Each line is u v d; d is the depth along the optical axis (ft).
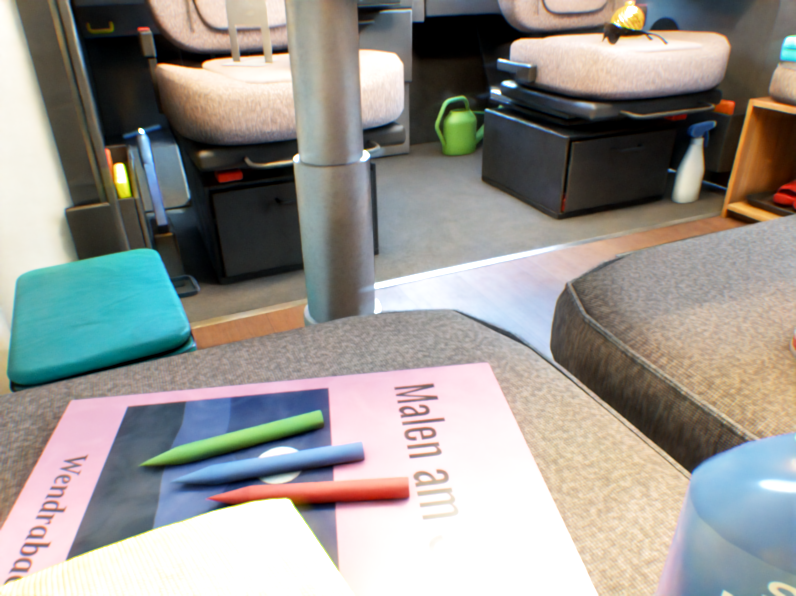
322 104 2.095
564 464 0.960
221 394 1.104
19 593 0.472
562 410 1.078
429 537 0.815
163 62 7.410
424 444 0.977
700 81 5.215
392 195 6.693
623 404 1.327
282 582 0.506
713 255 1.645
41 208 3.542
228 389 1.117
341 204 2.255
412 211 6.232
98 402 1.089
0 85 3.198
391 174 7.393
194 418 1.045
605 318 1.411
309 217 2.304
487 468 0.927
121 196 4.079
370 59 4.456
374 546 0.804
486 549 0.796
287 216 4.735
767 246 1.692
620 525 0.851
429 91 8.703
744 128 5.499
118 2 6.189
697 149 6.073
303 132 2.177
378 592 0.743
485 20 8.961
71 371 2.364
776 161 5.848
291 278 4.909
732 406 1.113
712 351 1.233
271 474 0.915
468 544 0.804
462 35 8.848
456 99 7.852
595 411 1.084
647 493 0.902
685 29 6.513
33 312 2.715
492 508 0.857
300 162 2.240
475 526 0.830
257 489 0.862
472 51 8.919
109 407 1.076
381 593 0.742
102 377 1.198
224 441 0.956
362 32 7.122
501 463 0.935
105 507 0.871
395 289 4.703
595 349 1.395
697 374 1.187
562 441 1.007
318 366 1.214
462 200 6.503
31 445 1.021
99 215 3.641
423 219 6.024
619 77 4.909
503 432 0.998
